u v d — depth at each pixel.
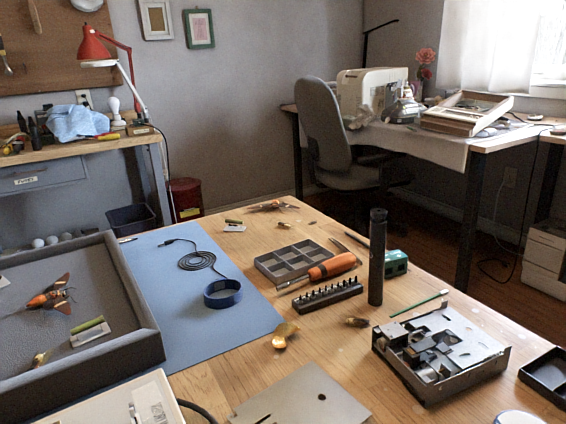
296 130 2.810
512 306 1.757
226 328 0.576
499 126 1.777
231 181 2.813
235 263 0.752
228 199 2.846
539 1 1.828
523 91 1.982
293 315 0.598
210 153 2.671
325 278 0.687
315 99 1.967
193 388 0.480
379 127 1.951
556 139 1.563
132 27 2.214
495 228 2.347
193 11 2.319
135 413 0.366
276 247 0.802
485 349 0.496
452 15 2.187
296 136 2.825
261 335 0.558
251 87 2.668
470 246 1.737
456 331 0.506
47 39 2.021
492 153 2.268
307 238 0.831
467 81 2.176
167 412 0.372
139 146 2.360
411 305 0.604
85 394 0.475
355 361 0.505
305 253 0.742
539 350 0.505
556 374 0.466
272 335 0.559
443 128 1.672
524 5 1.878
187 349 0.540
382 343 0.499
